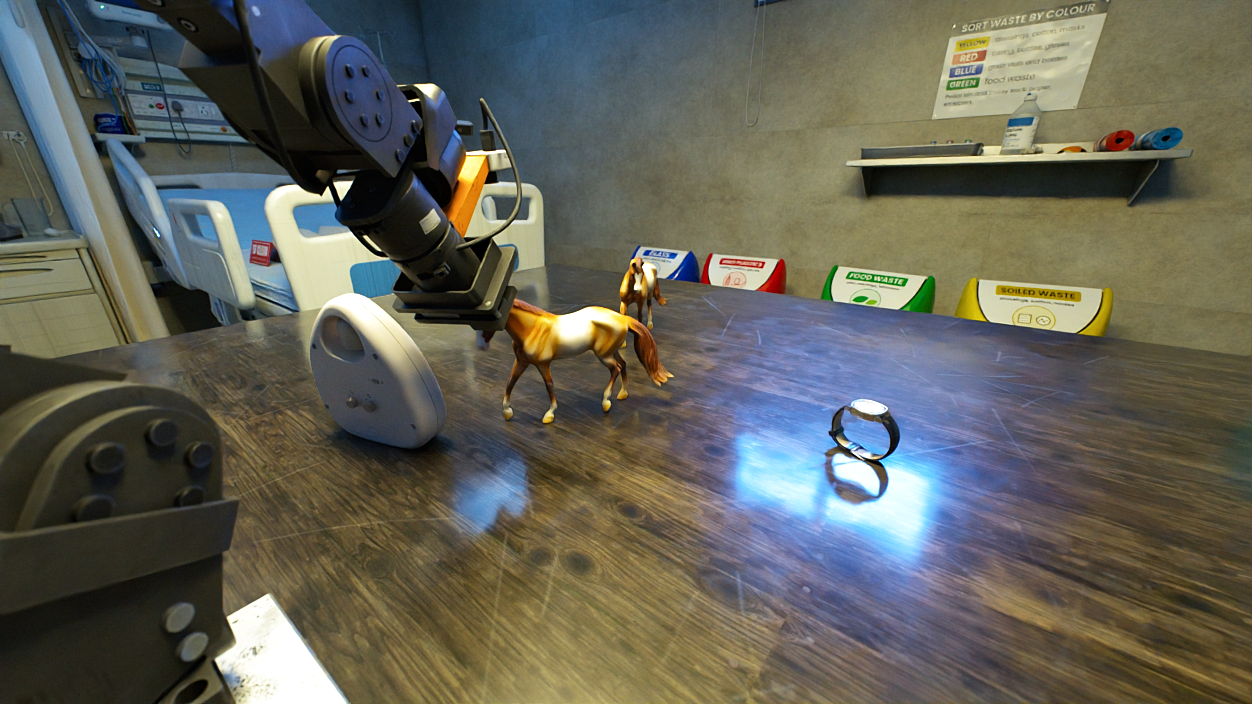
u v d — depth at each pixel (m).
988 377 0.652
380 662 0.269
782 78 2.005
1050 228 1.624
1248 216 1.359
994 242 1.727
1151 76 1.393
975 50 1.608
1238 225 1.374
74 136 2.009
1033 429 0.516
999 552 0.346
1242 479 0.428
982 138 1.665
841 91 1.886
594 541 0.358
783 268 2.006
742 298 1.105
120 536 0.154
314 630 0.289
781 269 1.999
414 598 0.310
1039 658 0.269
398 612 0.300
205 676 0.184
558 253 3.159
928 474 0.438
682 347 0.779
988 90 1.617
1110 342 0.789
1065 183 1.569
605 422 0.536
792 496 0.408
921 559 0.340
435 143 0.342
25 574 0.132
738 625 0.290
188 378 0.667
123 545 0.155
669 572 0.330
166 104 2.340
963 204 1.751
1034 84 1.545
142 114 2.344
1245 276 1.394
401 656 0.272
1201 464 0.451
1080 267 1.606
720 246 2.410
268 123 0.230
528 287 1.237
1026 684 0.255
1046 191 1.603
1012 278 1.726
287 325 0.915
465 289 0.397
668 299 1.100
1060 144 1.547
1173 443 0.487
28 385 0.151
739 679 0.258
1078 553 0.344
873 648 0.275
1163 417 0.540
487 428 0.525
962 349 0.761
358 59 0.261
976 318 1.539
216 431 0.197
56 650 0.144
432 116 0.333
